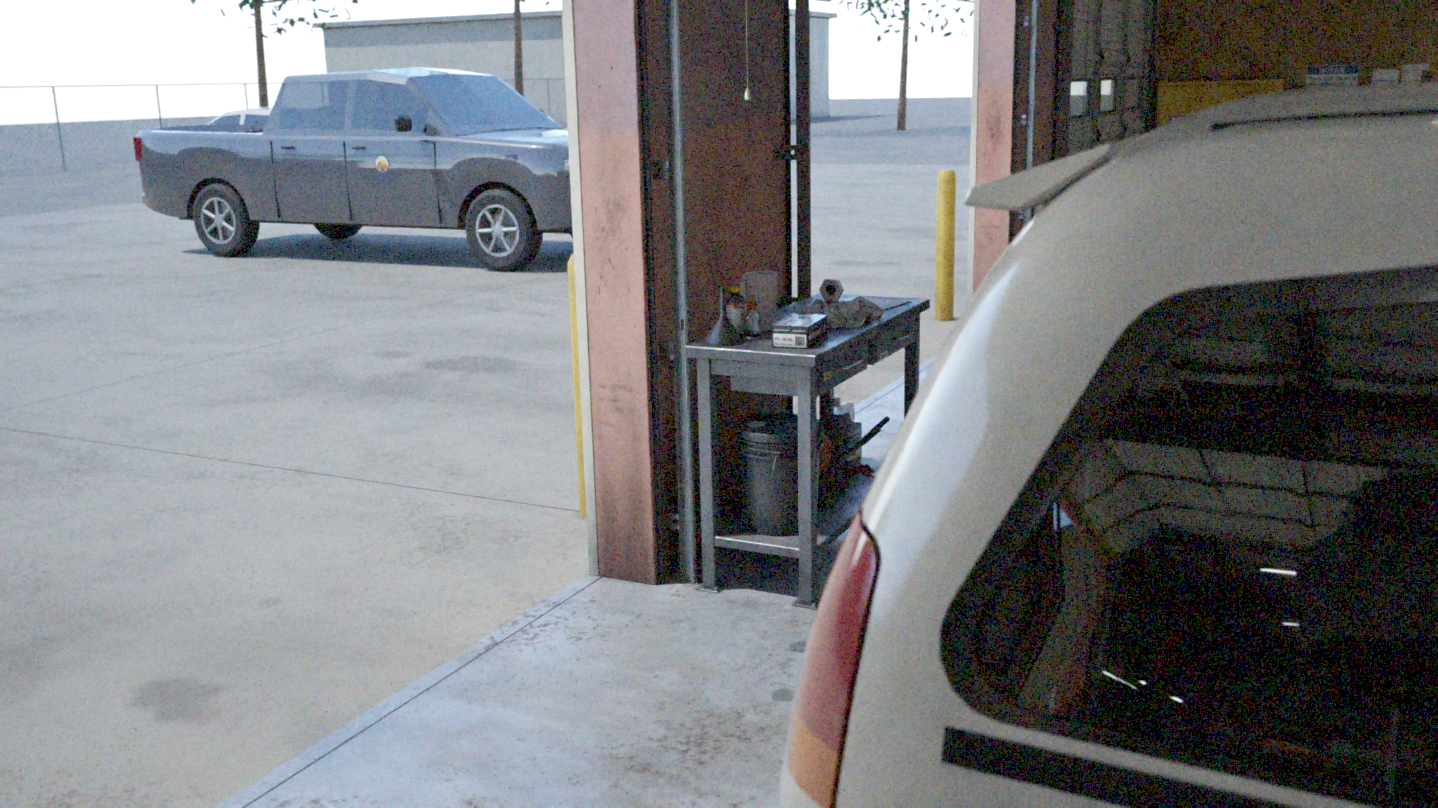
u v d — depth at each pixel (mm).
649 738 3611
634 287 4475
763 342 4478
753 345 4431
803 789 1333
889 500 1310
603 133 4397
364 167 13172
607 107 4368
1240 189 1165
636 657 4123
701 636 4268
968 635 1210
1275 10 12542
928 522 1258
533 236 12529
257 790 3388
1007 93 8583
